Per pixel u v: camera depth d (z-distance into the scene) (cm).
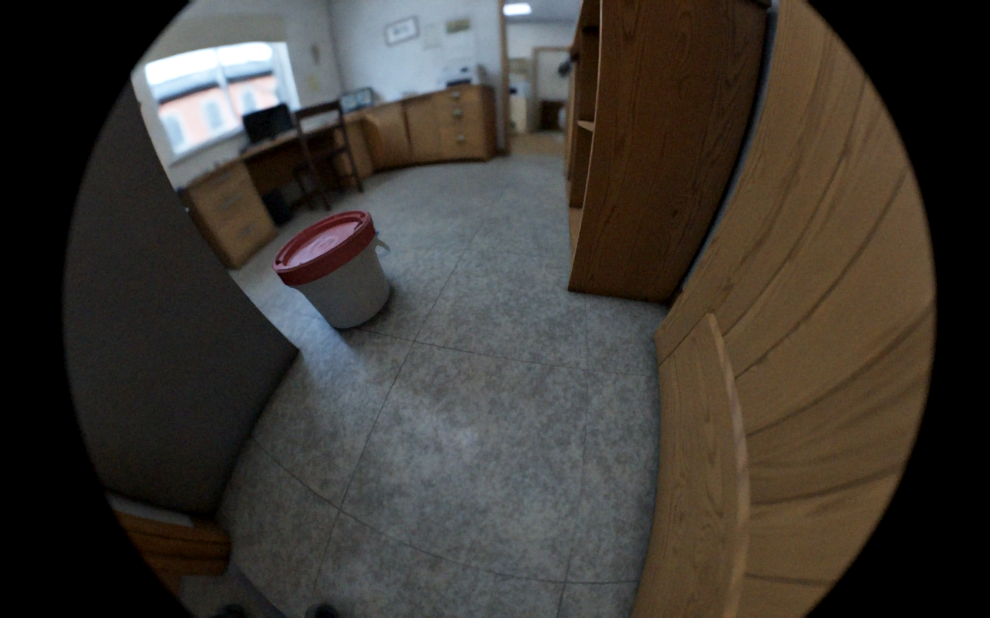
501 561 24.9
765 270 19.0
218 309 30.7
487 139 194.6
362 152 198.1
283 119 120.2
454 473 36.6
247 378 38.5
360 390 48.7
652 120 30.2
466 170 184.5
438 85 181.2
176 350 20.0
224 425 29.6
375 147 202.5
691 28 13.6
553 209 112.7
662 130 30.9
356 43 135.5
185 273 21.7
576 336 57.4
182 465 15.3
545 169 177.2
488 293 70.0
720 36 12.0
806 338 11.5
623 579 19.7
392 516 30.0
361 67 161.4
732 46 12.2
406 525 29.0
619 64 24.3
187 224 20.1
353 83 177.1
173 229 17.2
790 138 10.3
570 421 42.7
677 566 14.4
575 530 27.9
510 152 236.8
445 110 167.1
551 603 18.6
